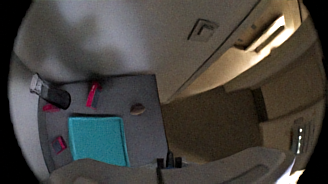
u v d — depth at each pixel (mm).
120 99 348
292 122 711
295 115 663
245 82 1226
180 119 1284
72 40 170
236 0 151
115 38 232
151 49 316
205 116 1386
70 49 192
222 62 1948
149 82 402
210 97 1529
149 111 360
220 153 1211
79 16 124
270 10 1016
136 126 328
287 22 1025
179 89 803
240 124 1496
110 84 357
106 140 277
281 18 919
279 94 1187
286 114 953
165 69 465
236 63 2124
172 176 57
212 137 1287
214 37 301
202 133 1278
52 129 199
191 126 1282
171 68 467
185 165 92
